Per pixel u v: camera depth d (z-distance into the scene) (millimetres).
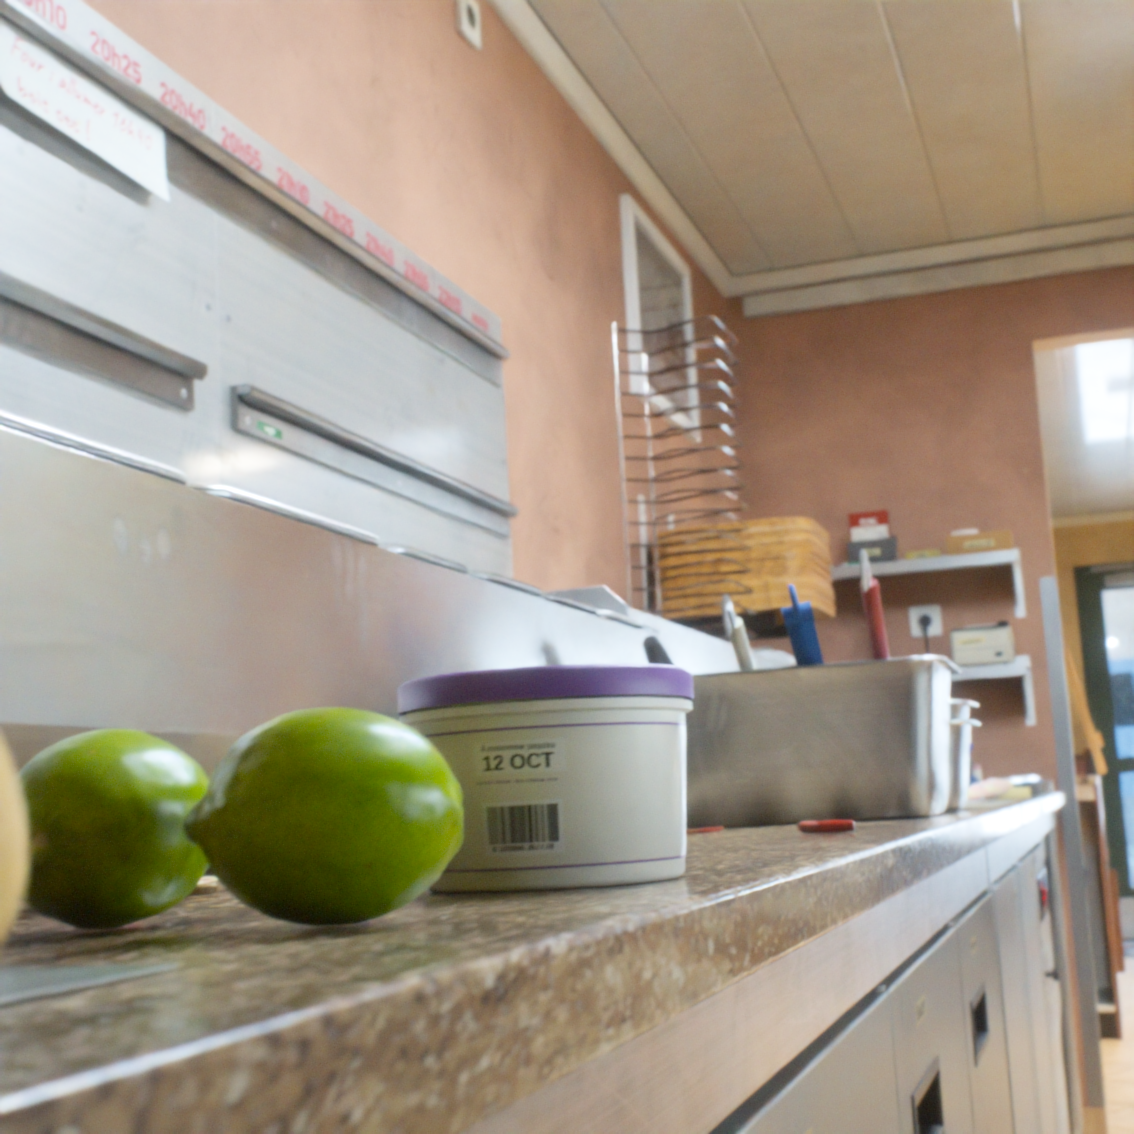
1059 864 4272
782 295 4646
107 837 437
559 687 549
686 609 3184
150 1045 207
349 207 2271
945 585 4447
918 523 4489
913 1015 1084
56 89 1604
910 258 4557
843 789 1549
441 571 1236
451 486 2476
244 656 938
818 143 3779
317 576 1036
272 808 401
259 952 349
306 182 2147
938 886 1347
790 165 3903
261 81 2054
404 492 2337
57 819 435
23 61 1557
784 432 4636
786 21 3176
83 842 436
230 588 930
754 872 598
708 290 4535
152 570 855
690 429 3205
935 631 4429
